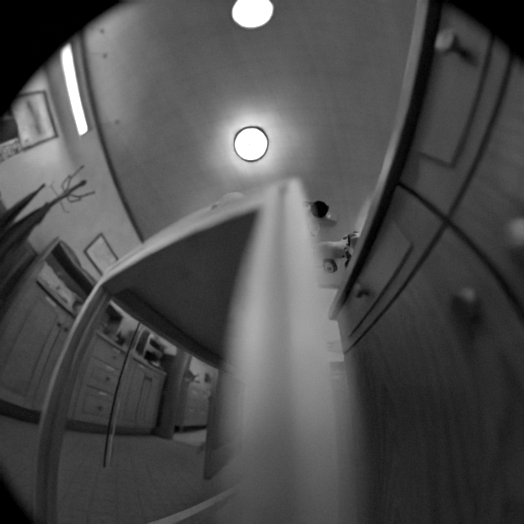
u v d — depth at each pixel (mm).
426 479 120
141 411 1262
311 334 60
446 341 162
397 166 225
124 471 414
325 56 570
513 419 50
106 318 1446
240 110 999
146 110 763
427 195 182
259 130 1165
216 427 968
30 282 337
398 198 254
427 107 113
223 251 238
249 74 719
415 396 202
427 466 130
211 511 285
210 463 754
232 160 1404
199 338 484
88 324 191
